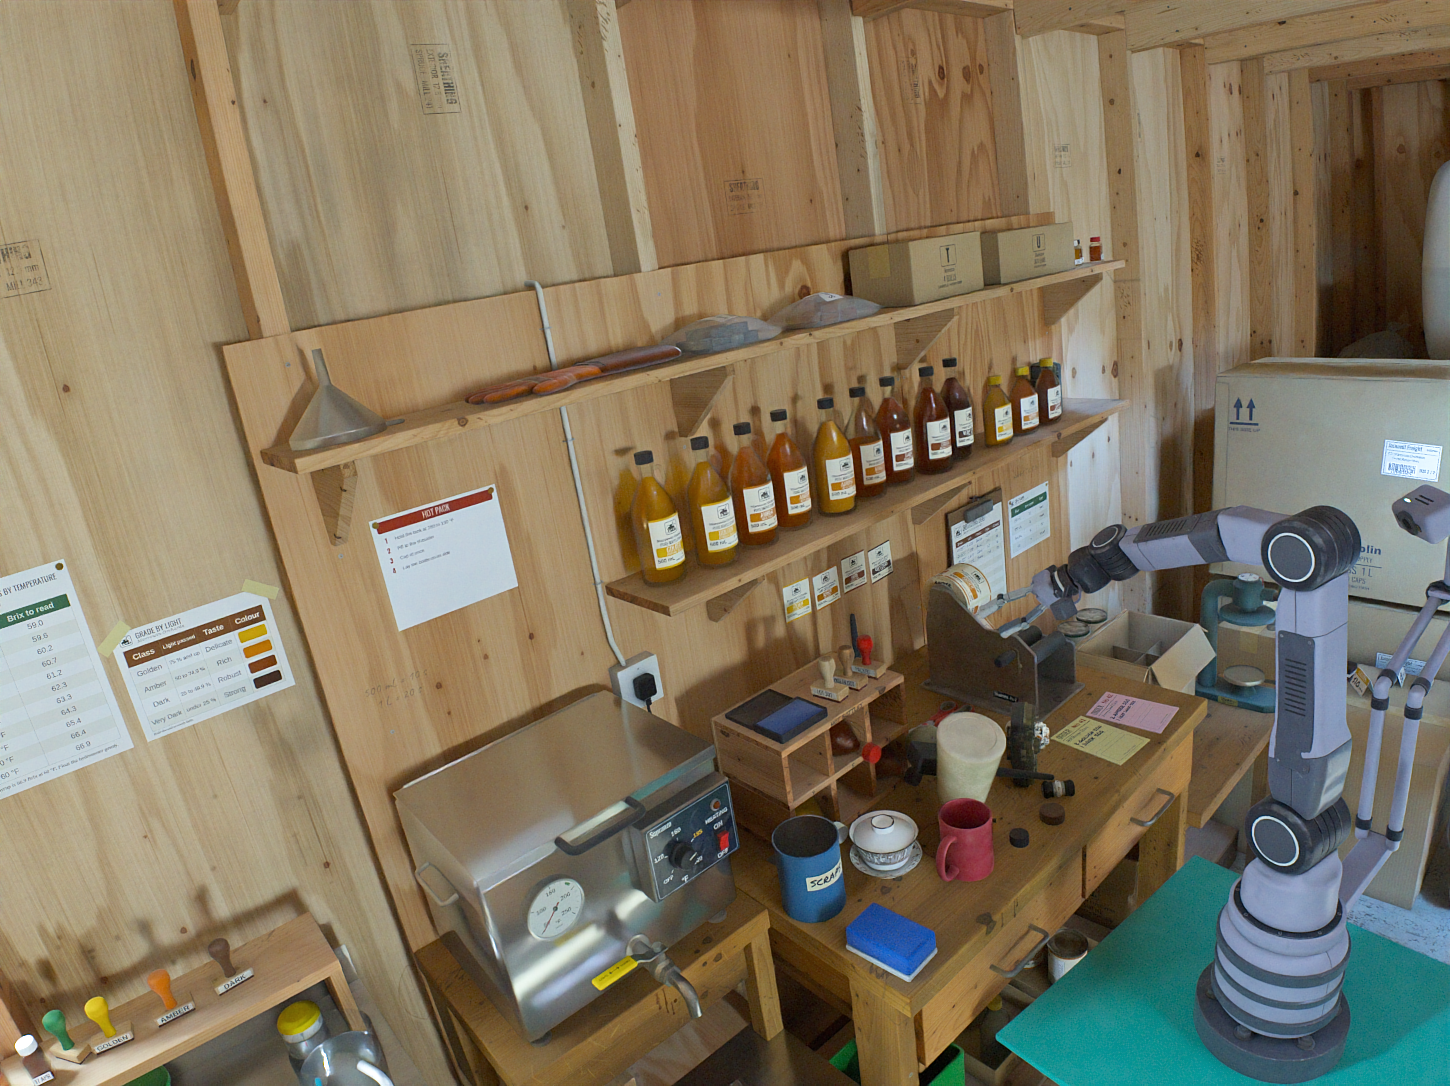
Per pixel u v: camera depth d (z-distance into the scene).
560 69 1.426
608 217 1.505
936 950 1.187
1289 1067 1.001
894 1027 1.173
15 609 1.037
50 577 1.060
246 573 1.221
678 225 1.620
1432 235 3.177
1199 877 1.401
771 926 1.441
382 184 1.271
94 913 1.131
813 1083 1.300
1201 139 2.891
